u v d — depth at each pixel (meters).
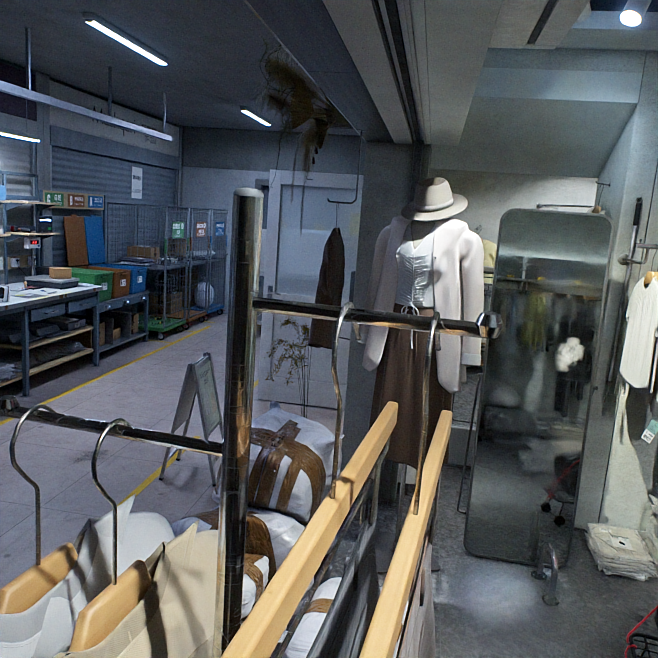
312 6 1.285
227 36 4.424
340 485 0.451
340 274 3.306
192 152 9.830
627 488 3.616
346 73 1.871
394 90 2.058
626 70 3.252
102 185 7.711
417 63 1.705
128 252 8.195
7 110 5.851
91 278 6.466
